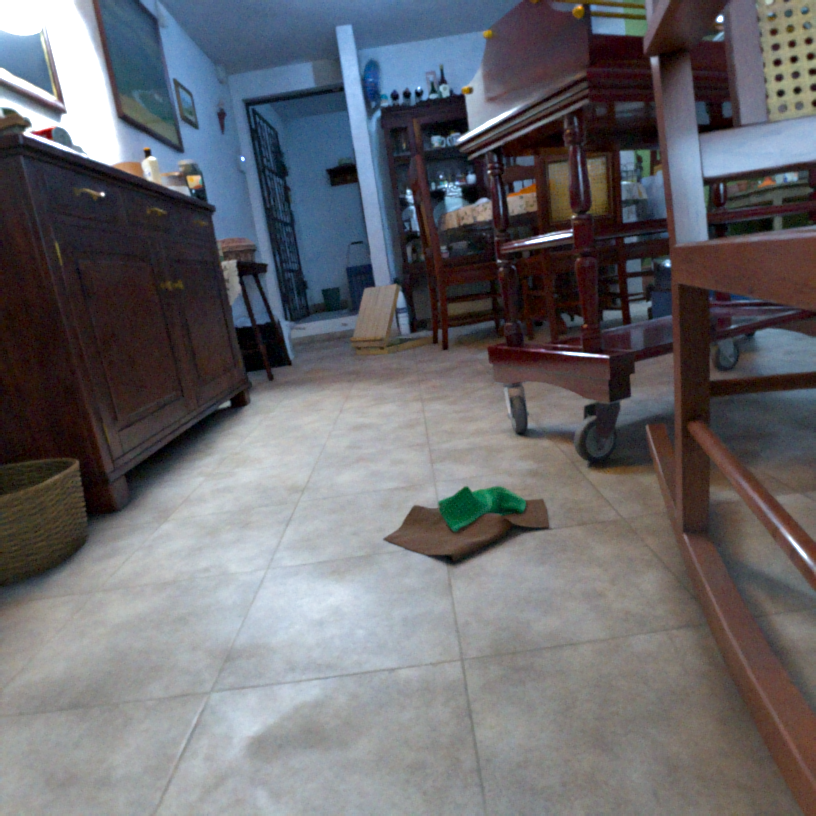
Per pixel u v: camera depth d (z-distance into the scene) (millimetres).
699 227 653
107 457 1378
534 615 740
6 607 975
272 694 664
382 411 2038
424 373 2692
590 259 1171
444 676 652
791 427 1269
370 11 3946
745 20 638
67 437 1342
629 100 1085
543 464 1278
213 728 623
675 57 651
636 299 3299
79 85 2305
